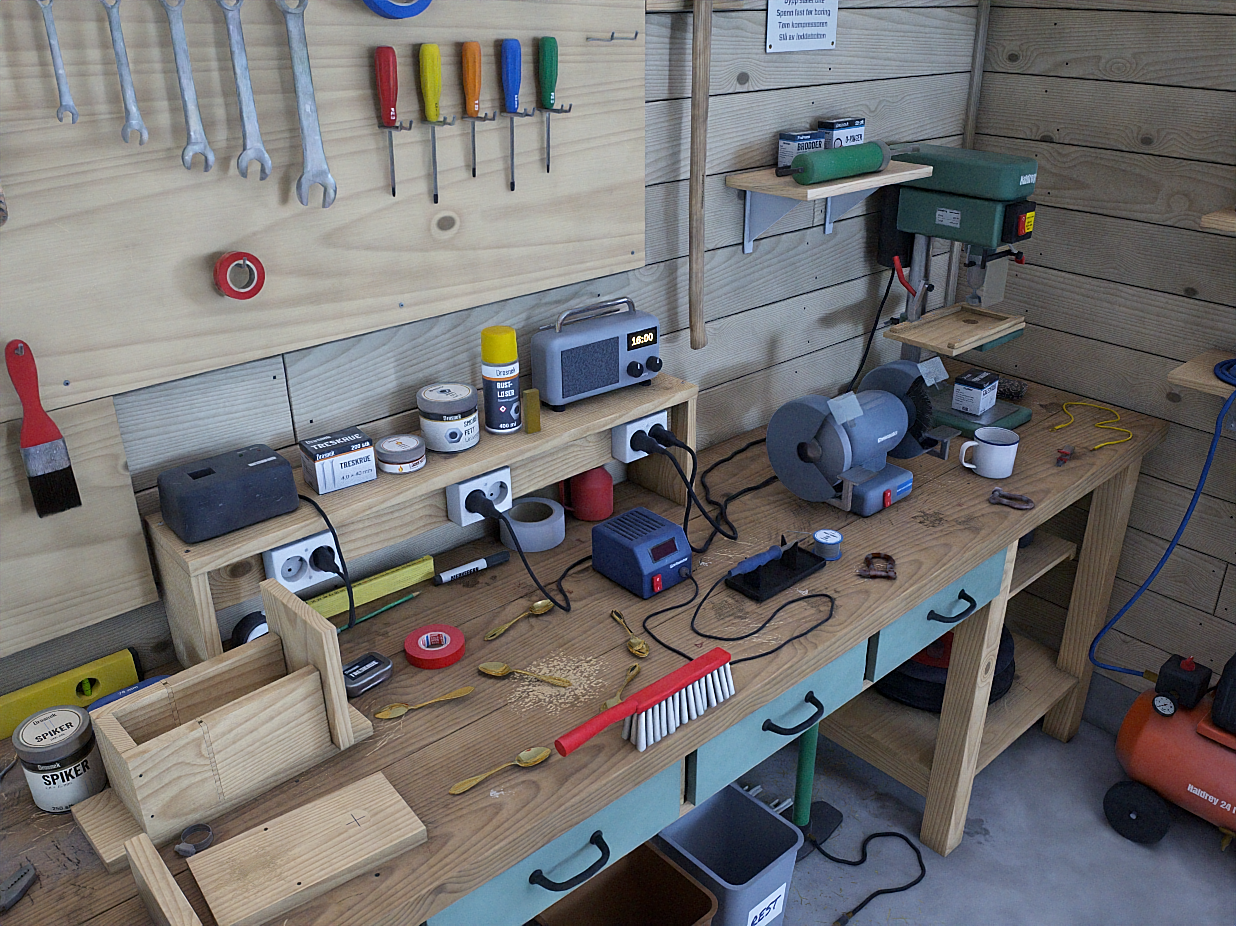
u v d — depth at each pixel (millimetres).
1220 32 2007
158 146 1238
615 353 1744
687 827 2048
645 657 1502
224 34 1247
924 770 2274
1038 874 2246
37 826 1195
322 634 1217
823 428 1795
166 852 1161
